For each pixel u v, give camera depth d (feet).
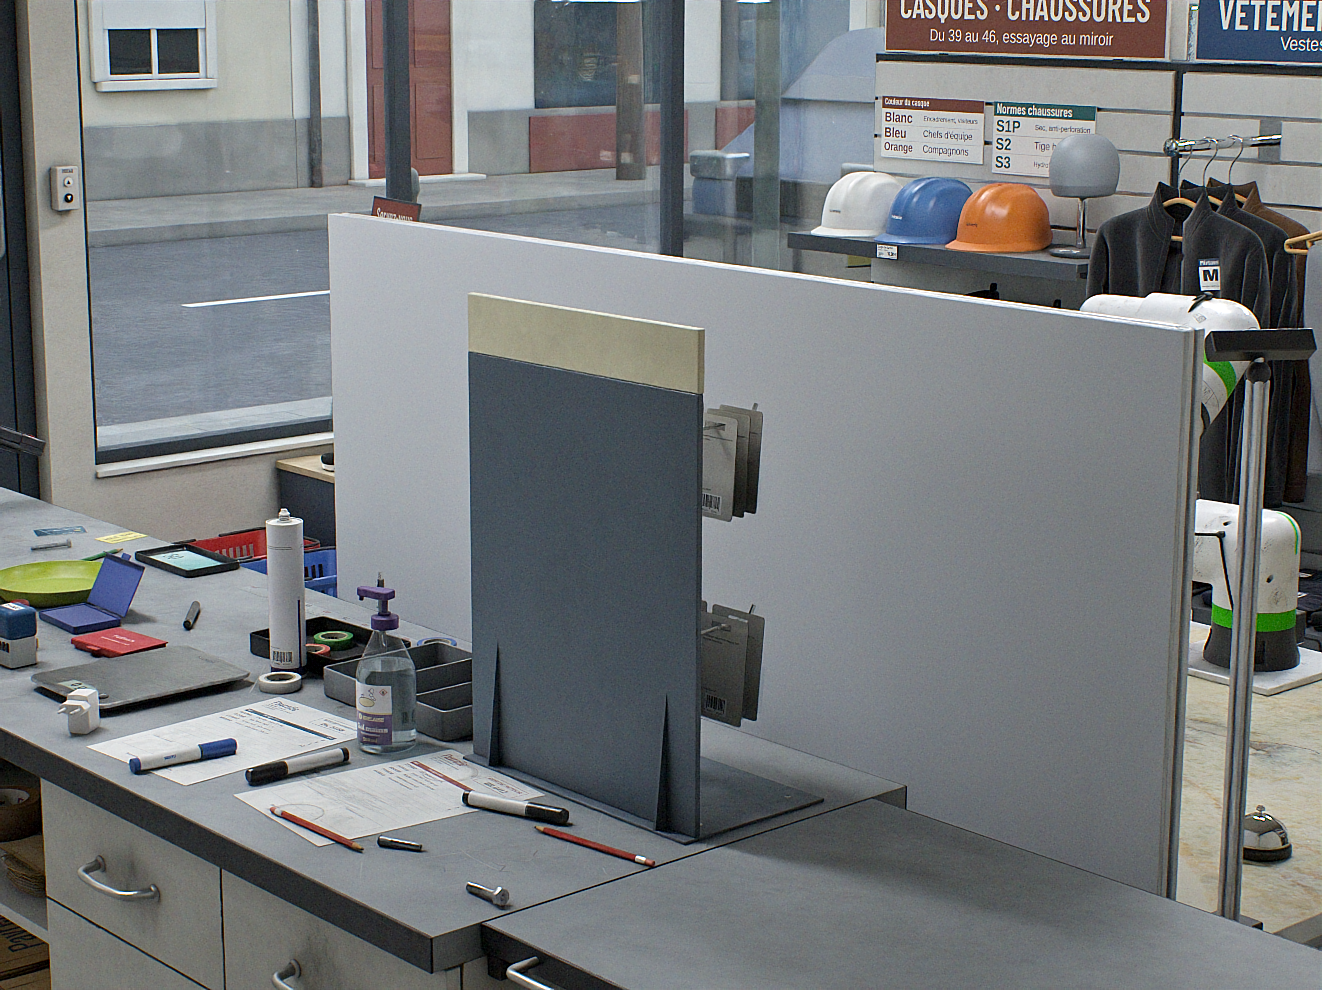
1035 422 9.038
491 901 8.146
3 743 9.999
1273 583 12.777
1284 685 12.622
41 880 10.598
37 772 9.800
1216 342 8.894
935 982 7.499
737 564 10.453
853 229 20.537
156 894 9.306
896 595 9.727
